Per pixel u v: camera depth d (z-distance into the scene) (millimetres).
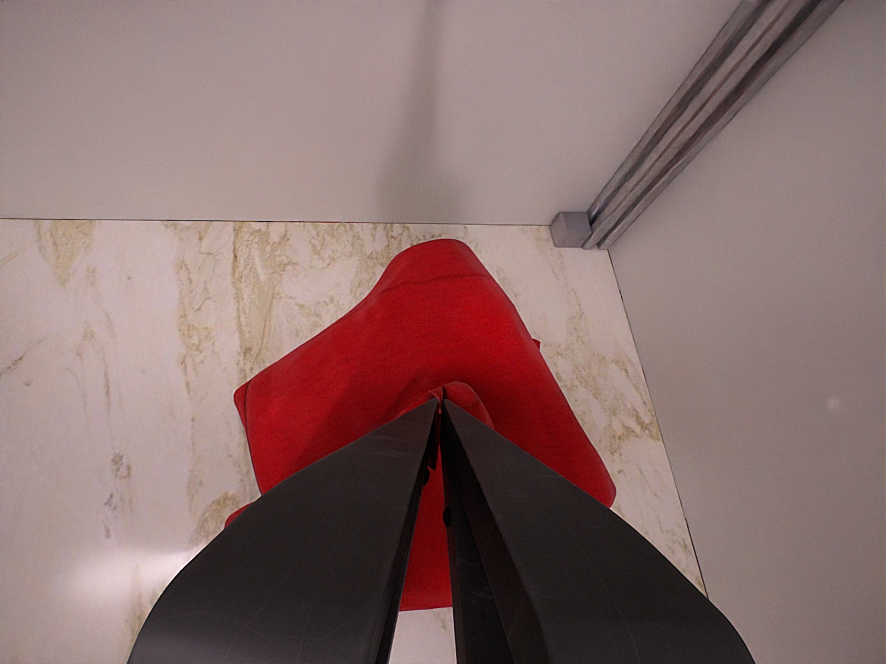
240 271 218
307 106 164
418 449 70
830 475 133
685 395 197
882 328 118
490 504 54
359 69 151
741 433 166
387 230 242
